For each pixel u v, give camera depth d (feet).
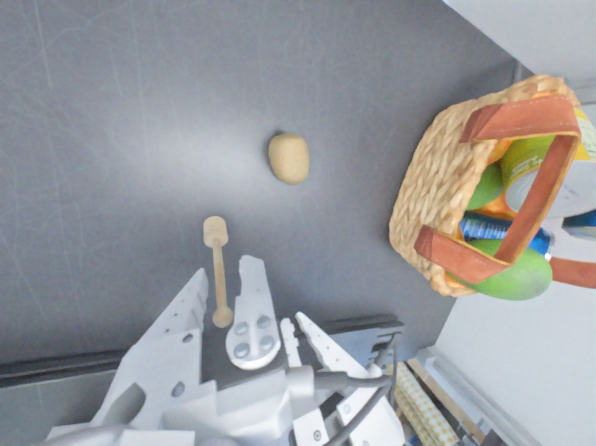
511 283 0.732
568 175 0.655
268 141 0.745
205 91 0.633
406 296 1.364
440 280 0.855
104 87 0.553
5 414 0.616
